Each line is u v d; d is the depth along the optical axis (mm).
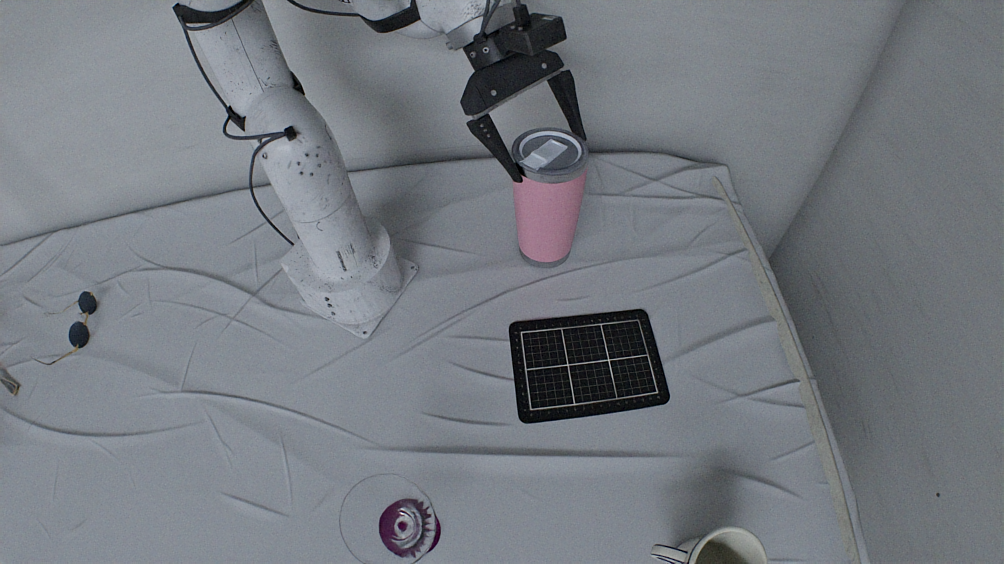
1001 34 318
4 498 348
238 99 380
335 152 391
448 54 573
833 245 802
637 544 396
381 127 664
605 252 616
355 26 513
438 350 530
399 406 488
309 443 457
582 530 408
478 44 389
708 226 644
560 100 472
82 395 464
